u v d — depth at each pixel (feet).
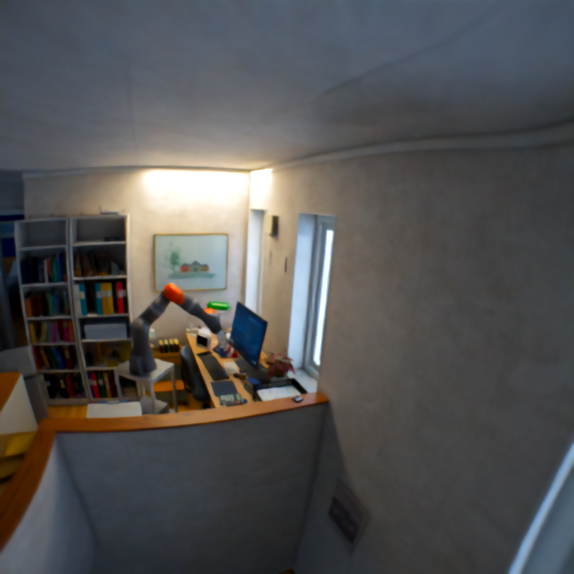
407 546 4.290
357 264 5.859
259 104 3.475
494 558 2.983
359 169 5.580
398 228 4.817
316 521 7.500
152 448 5.584
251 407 6.484
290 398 6.922
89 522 5.394
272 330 9.787
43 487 3.720
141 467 5.588
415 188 4.390
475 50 1.537
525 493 2.684
